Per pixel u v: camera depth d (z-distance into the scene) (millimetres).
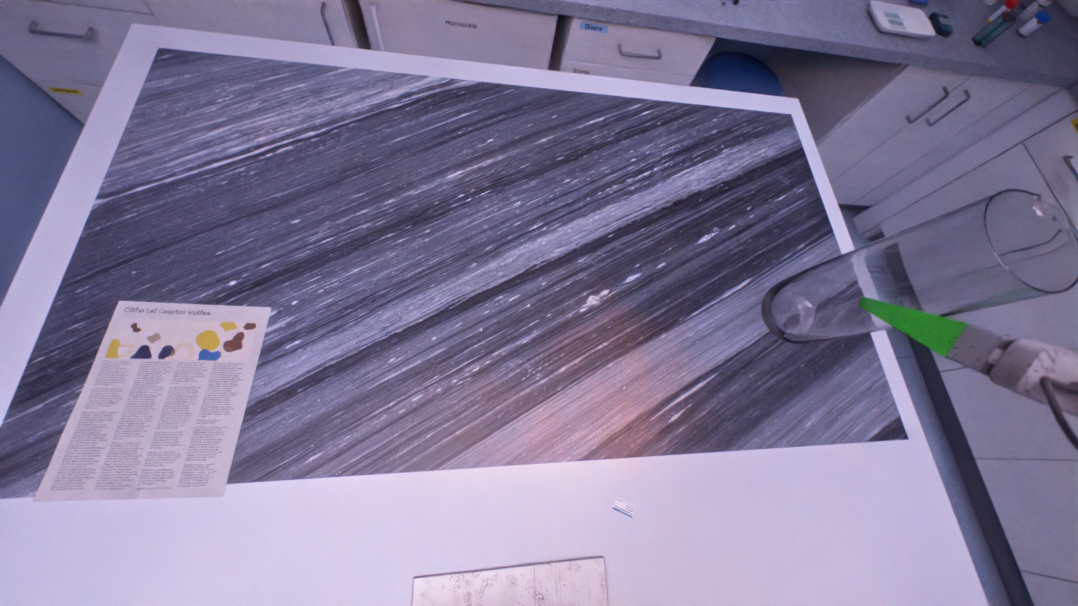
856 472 700
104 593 480
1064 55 1376
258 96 771
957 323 264
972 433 1634
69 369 556
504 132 842
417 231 724
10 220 1155
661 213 834
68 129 1313
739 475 663
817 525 655
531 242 756
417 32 1122
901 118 1494
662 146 905
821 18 1200
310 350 619
